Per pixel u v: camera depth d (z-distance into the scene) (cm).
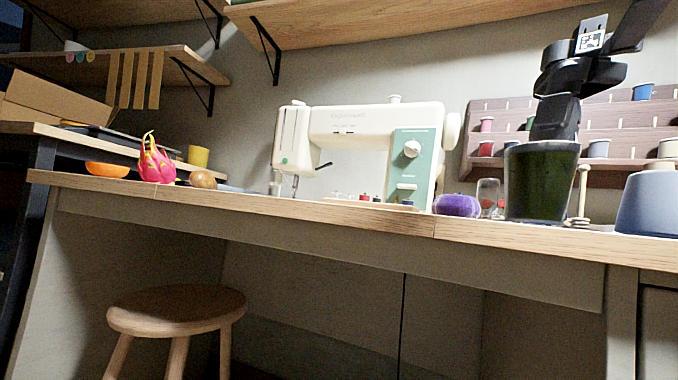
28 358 63.4
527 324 48.6
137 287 81.8
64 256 66.0
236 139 122.5
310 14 95.3
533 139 53.4
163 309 65.1
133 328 57.6
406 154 57.5
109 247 73.8
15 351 62.2
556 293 31.4
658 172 35.1
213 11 127.7
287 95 115.1
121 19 147.1
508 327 58.0
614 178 75.8
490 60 89.5
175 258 92.0
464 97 91.0
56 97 99.6
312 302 98.1
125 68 113.3
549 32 85.1
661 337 28.2
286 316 101.2
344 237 40.3
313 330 97.1
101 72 137.0
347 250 39.9
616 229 37.4
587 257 28.0
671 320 28.0
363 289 92.1
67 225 65.7
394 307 88.2
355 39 104.3
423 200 56.6
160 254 86.9
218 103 127.7
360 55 105.1
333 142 68.7
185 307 67.4
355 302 92.7
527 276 32.3
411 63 98.1
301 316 99.1
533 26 86.6
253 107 120.7
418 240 36.6
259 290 106.3
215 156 125.8
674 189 34.3
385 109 62.4
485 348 74.8
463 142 88.8
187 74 122.6
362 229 39.4
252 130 119.9
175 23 140.6
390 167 59.6
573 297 30.9
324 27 100.3
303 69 113.4
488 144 70.6
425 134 57.7
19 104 93.8
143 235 81.4
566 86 50.4
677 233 33.5
